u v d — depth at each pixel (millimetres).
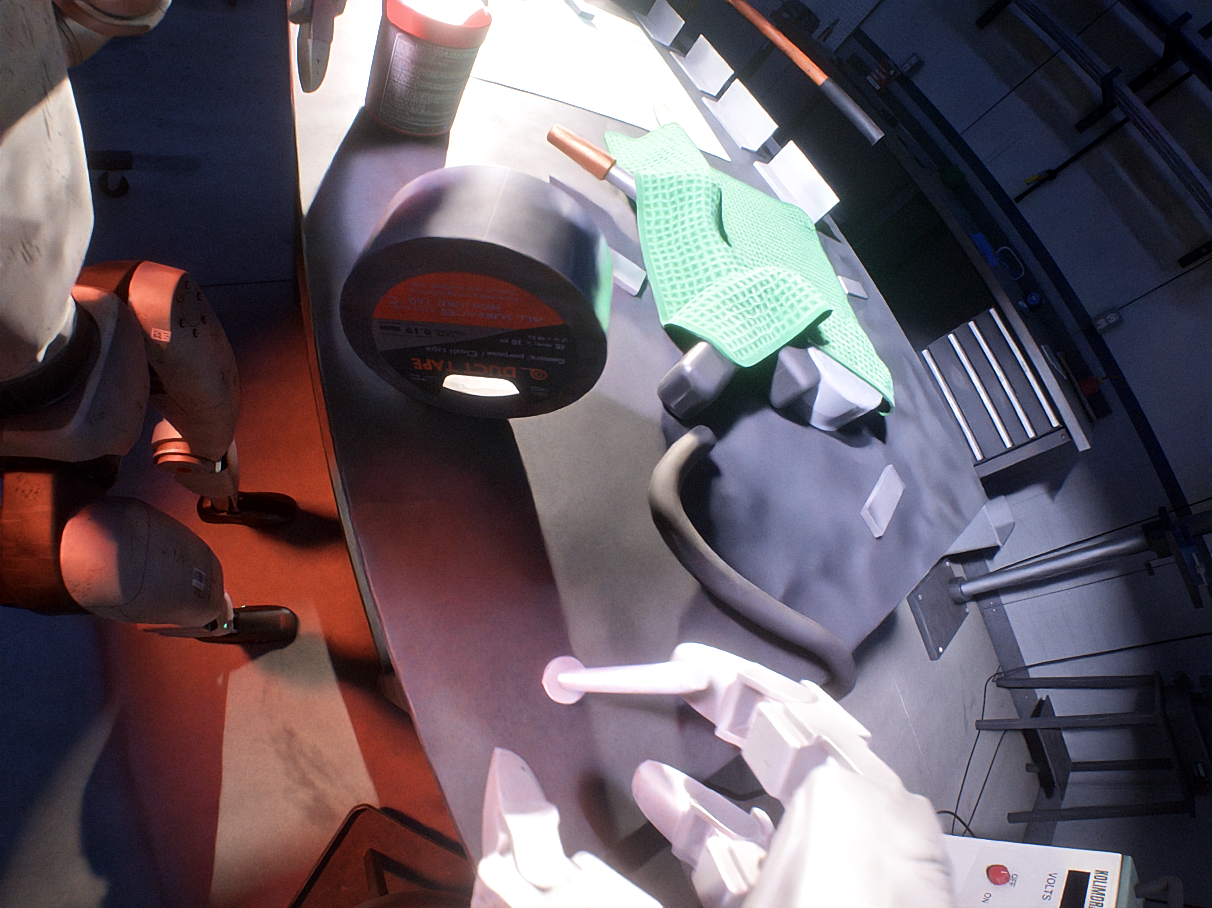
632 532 280
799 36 1766
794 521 356
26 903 439
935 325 2232
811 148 2554
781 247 547
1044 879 713
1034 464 1942
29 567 227
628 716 232
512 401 243
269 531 890
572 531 261
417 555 215
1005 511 2036
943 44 1834
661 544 287
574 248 181
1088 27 1366
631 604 260
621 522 279
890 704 1591
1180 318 1378
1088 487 1754
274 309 1074
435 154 329
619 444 302
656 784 170
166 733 650
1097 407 1669
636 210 426
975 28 1701
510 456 261
